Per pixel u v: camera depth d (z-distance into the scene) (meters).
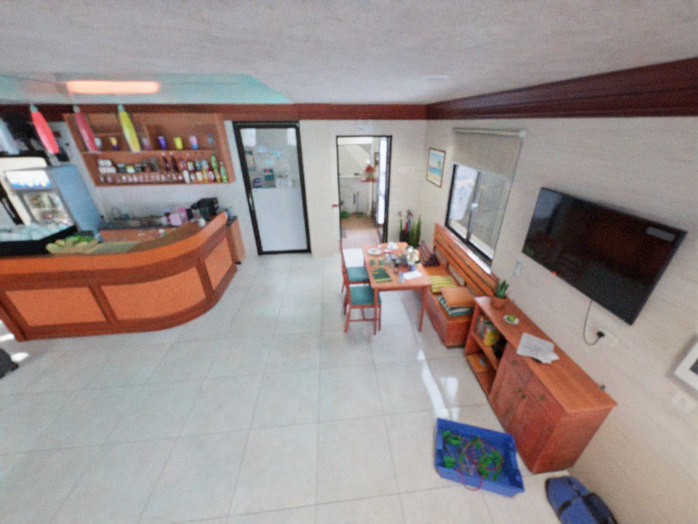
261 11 0.693
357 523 1.815
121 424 2.414
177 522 1.819
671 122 1.334
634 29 0.826
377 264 3.523
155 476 2.057
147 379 2.839
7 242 2.885
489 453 2.189
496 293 2.496
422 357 3.101
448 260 3.948
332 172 4.863
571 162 1.907
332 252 5.363
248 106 4.215
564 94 1.899
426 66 1.392
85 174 4.366
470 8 0.677
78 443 2.268
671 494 1.412
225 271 4.419
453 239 3.747
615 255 1.561
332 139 4.614
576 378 1.833
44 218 4.249
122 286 3.173
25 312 3.189
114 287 3.168
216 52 1.097
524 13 0.708
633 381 1.574
